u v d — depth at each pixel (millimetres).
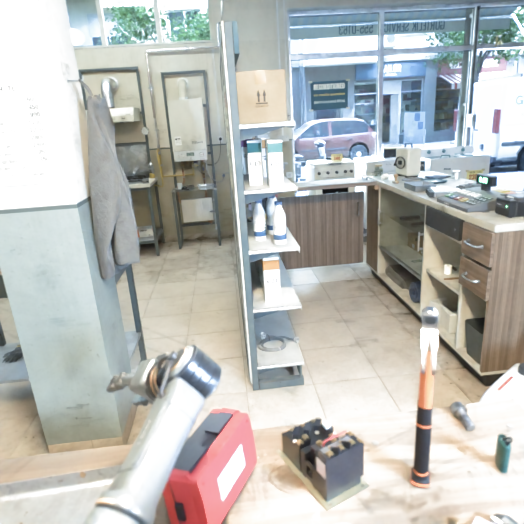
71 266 1869
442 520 742
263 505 793
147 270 4854
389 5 5457
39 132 1692
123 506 471
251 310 2430
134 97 5388
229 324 3447
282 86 2130
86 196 1929
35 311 1914
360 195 4080
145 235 5437
